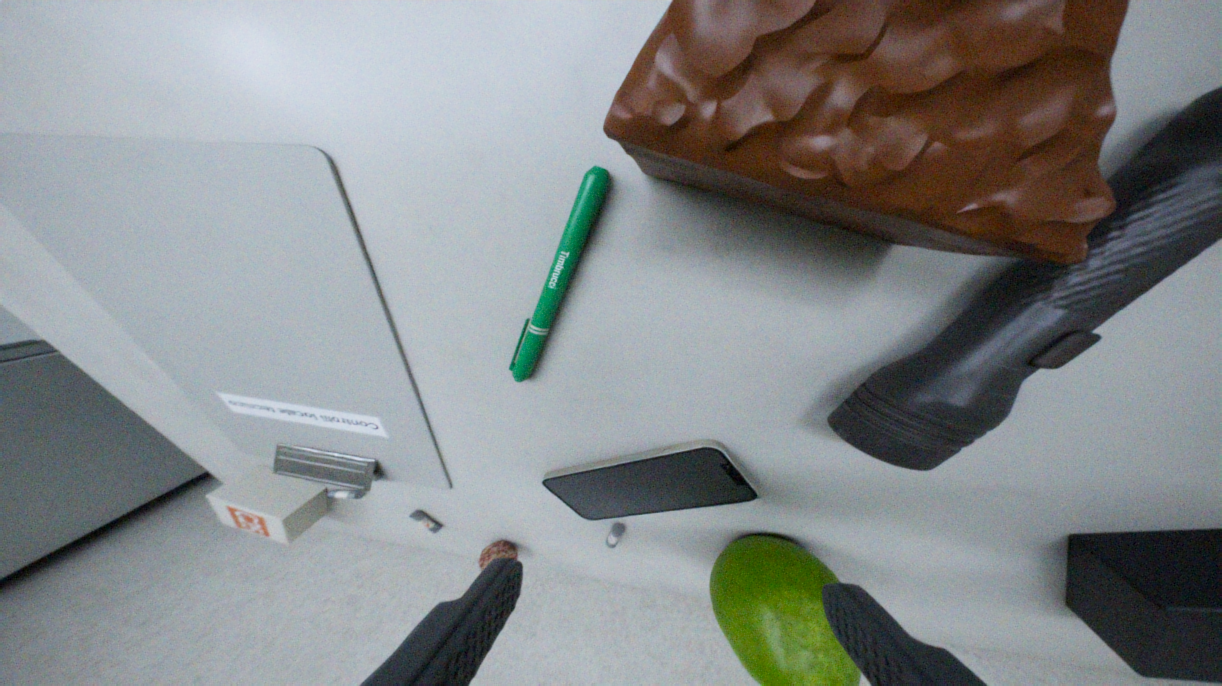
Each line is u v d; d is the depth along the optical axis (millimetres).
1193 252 86
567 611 333
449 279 164
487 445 244
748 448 198
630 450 218
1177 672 187
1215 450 147
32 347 350
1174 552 171
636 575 335
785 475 206
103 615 334
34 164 163
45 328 254
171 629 322
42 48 133
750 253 132
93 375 285
